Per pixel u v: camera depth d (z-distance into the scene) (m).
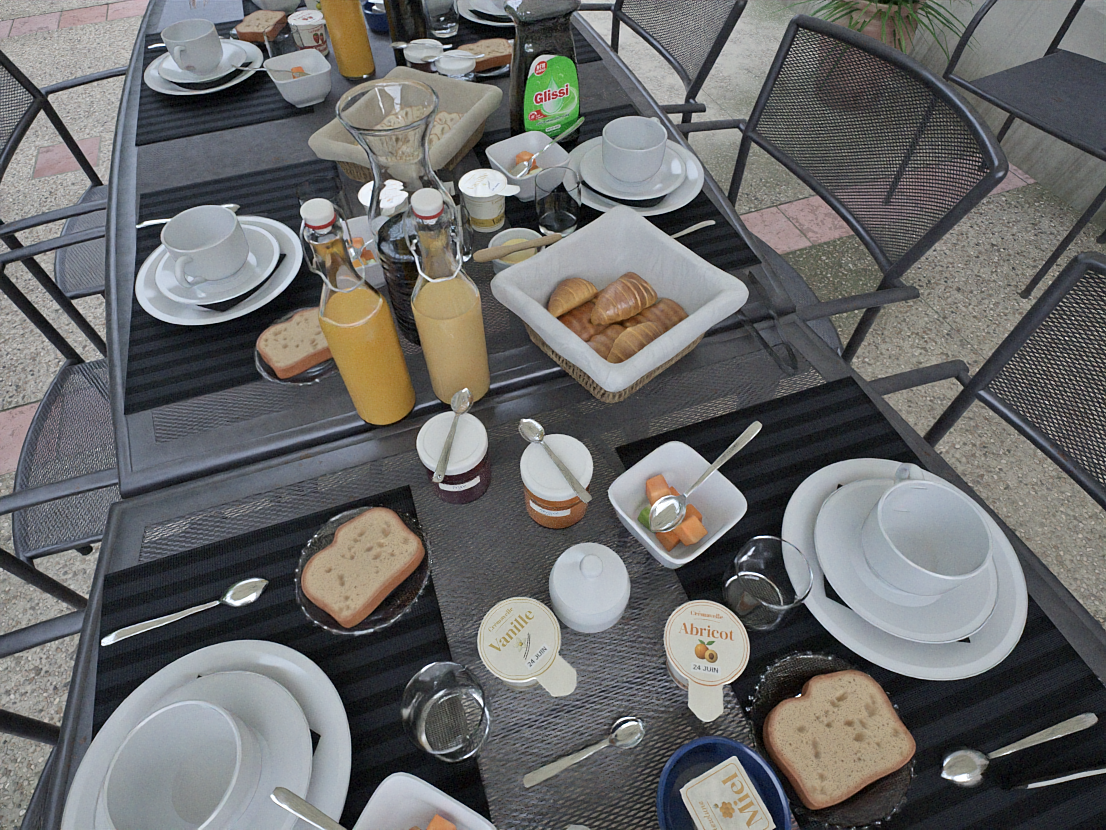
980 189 0.865
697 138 2.387
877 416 0.706
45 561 1.406
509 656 0.495
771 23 2.966
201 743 0.495
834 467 0.642
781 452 0.680
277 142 1.063
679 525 0.583
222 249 0.779
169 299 0.819
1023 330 0.800
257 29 1.248
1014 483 1.488
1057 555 1.379
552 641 0.502
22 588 1.369
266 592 0.595
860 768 0.474
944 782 0.495
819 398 0.722
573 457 0.593
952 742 0.511
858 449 0.680
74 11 3.177
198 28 1.168
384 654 0.560
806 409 0.713
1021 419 0.845
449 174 0.812
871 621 0.541
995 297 1.858
